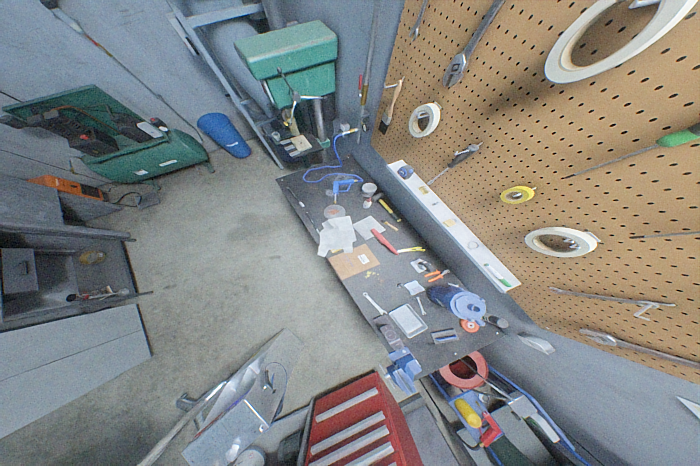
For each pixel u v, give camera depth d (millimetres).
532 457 1280
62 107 1347
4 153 1582
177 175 2285
